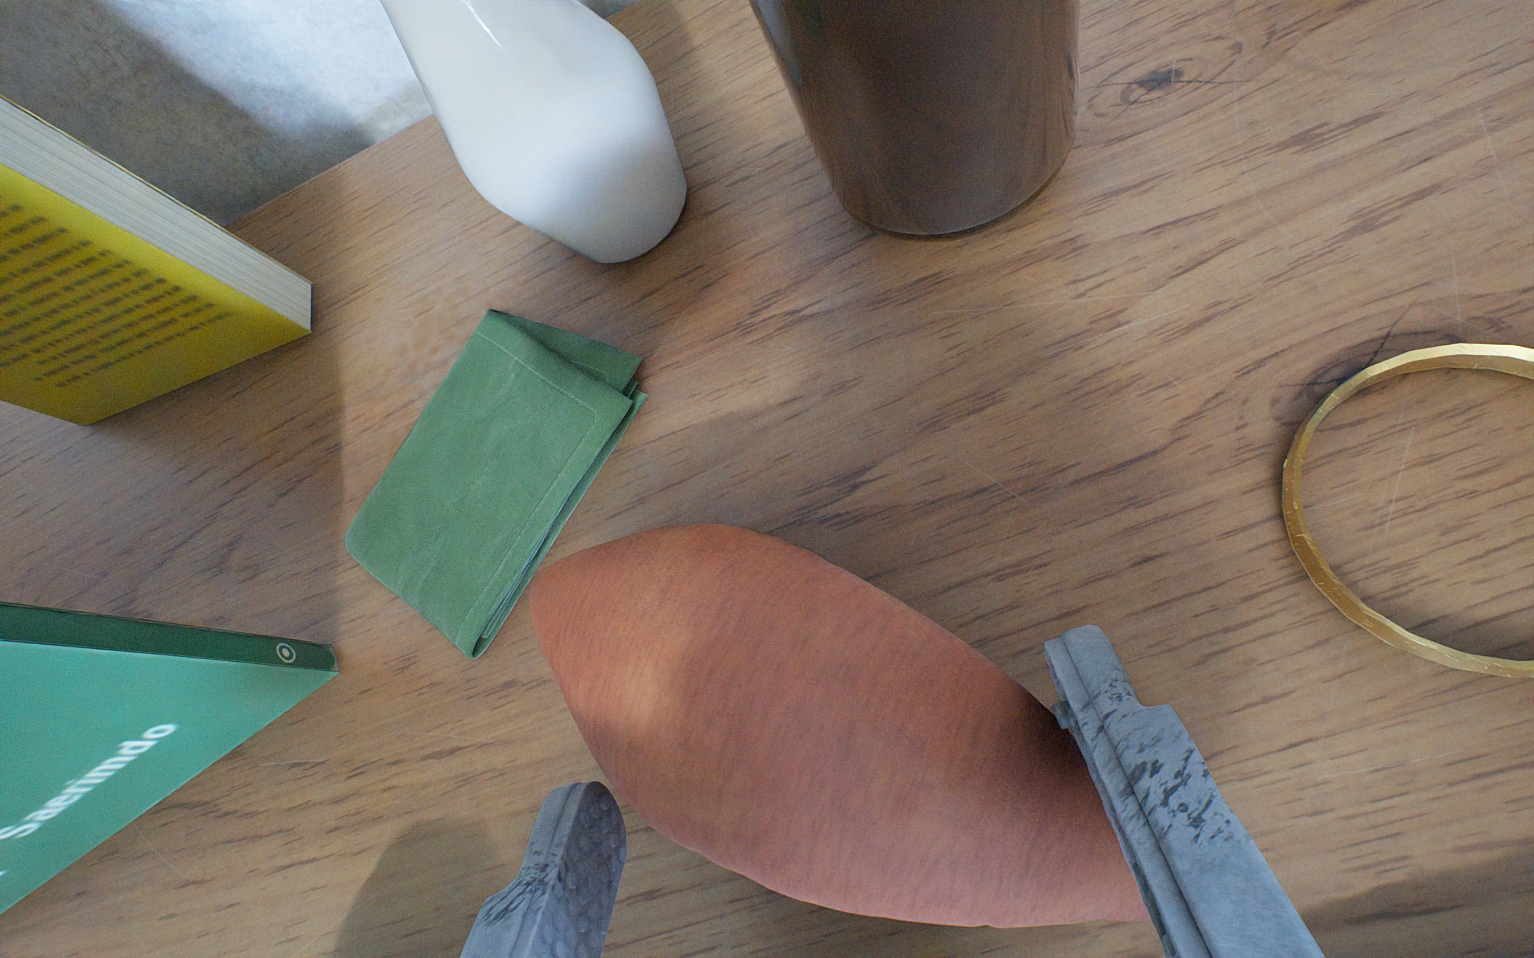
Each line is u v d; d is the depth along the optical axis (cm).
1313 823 16.6
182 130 33.0
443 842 22.5
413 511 25.6
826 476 22.3
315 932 22.9
